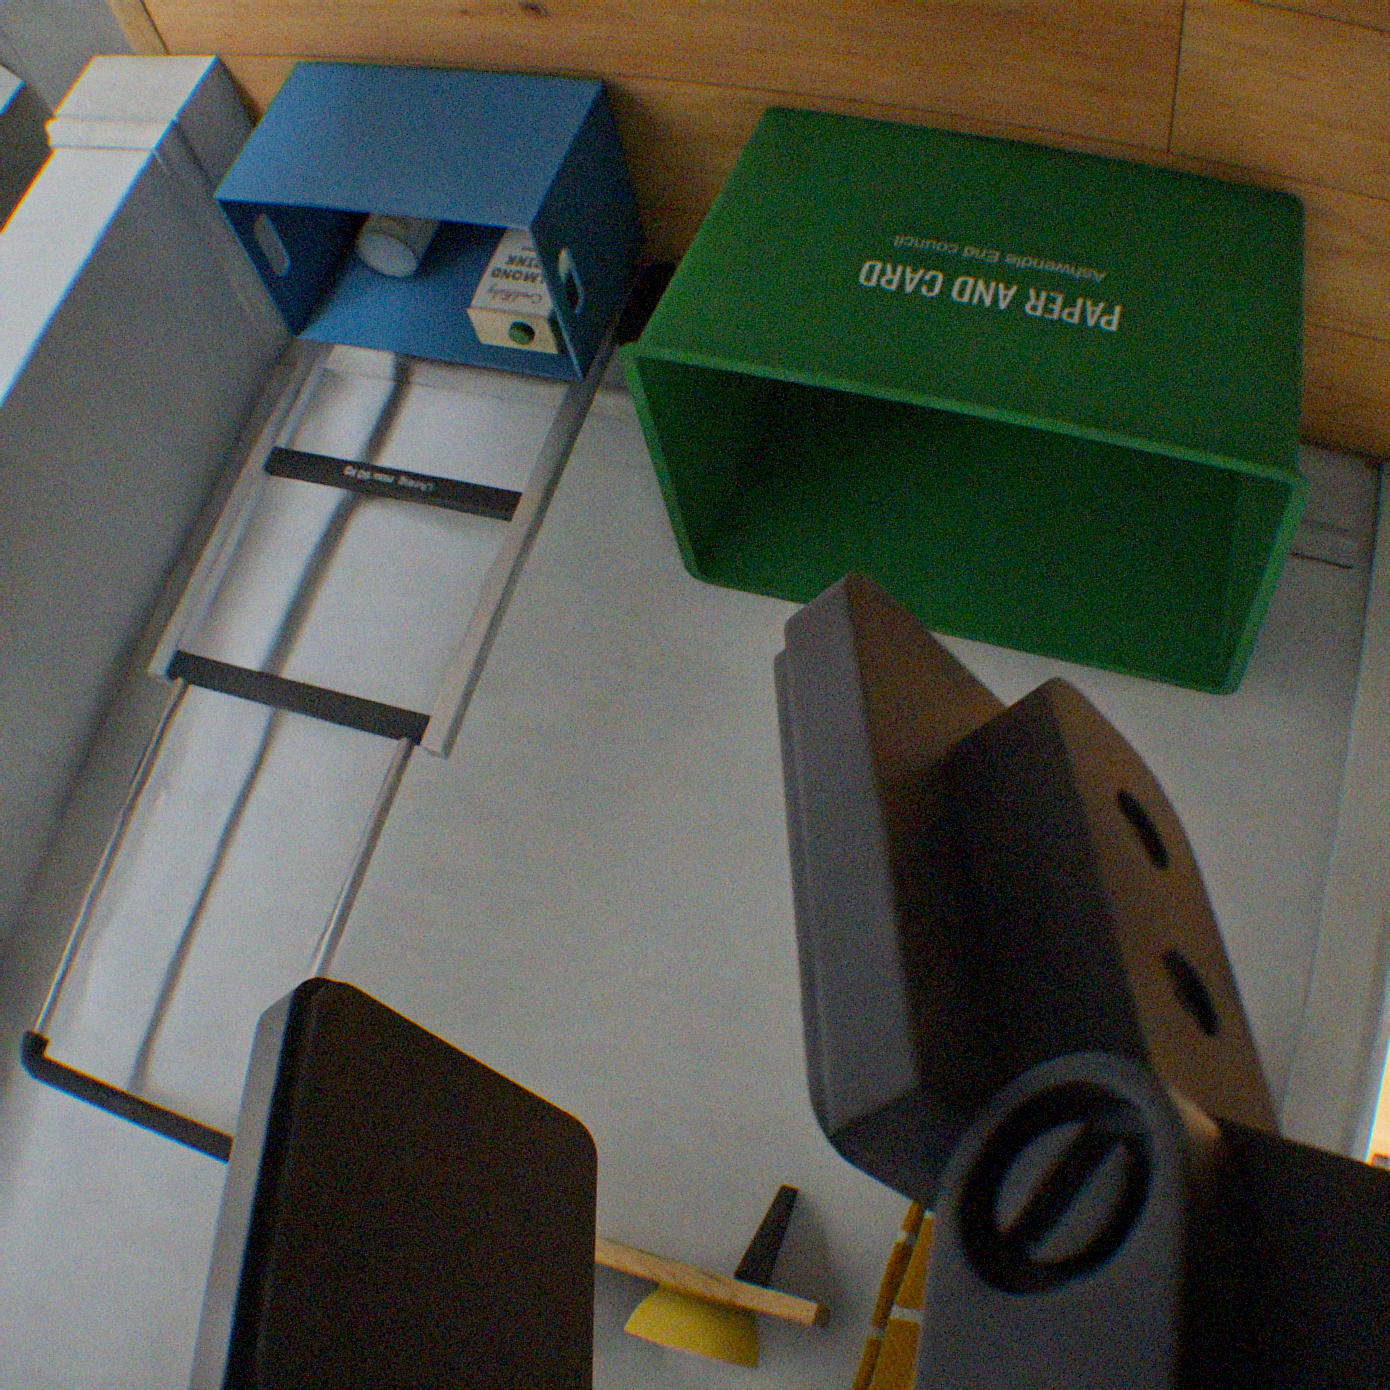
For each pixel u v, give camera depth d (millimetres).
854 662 86
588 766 1578
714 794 1546
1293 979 1380
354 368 1841
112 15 1518
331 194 1416
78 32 1559
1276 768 1472
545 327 1507
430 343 1622
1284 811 1452
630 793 1559
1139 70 1216
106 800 1641
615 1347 1323
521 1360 106
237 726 1656
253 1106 108
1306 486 1135
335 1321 96
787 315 1269
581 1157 126
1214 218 1274
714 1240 1356
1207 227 1270
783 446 1657
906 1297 1226
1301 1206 55
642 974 1476
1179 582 1528
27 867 1589
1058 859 77
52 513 1514
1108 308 1236
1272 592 1288
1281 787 1463
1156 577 1534
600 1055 1447
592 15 1358
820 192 1337
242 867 1582
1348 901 1385
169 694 1523
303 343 1859
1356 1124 1299
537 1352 108
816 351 1246
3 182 1897
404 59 1484
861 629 89
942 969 71
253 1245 97
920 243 1293
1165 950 77
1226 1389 51
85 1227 1431
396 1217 106
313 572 1728
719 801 1542
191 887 1580
